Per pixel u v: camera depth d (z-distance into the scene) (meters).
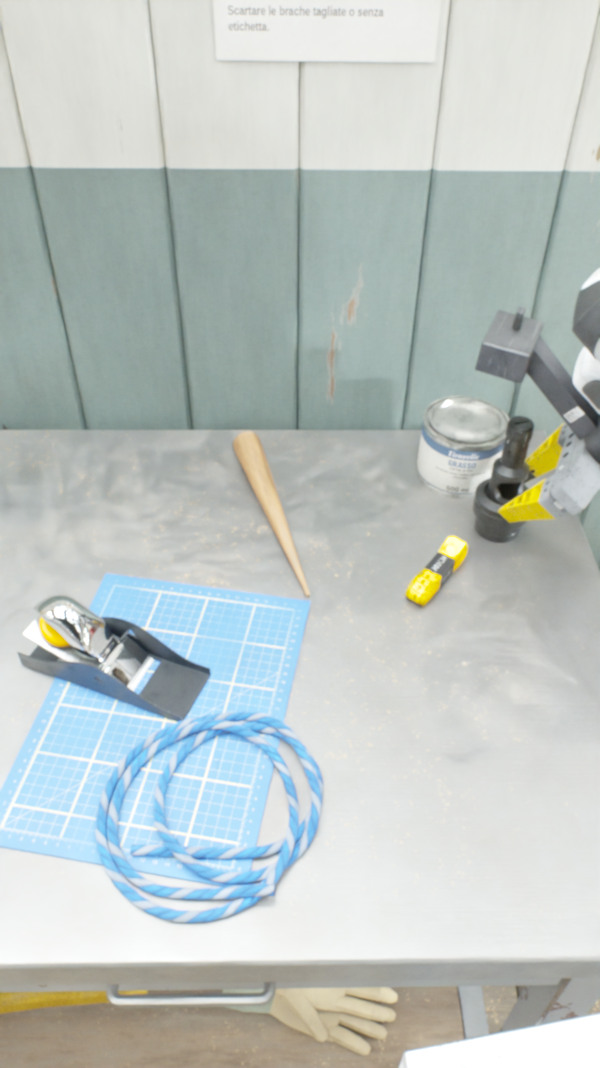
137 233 0.896
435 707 0.746
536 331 0.763
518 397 1.053
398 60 0.782
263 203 0.876
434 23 0.762
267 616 0.819
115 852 0.631
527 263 0.927
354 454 1.019
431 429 0.935
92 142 0.831
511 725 0.732
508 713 0.742
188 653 0.784
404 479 0.984
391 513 0.939
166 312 0.962
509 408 1.068
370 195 0.872
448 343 0.997
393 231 0.899
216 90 0.799
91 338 0.984
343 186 0.865
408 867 0.637
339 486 0.973
